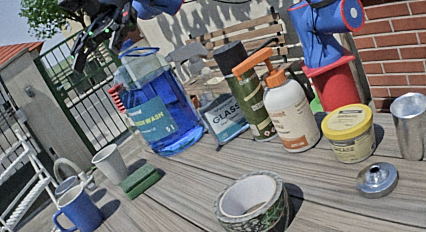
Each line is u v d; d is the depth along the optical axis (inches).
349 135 17.77
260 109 25.81
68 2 19.60
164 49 152.65
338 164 19.76
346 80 41.03
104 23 21.35
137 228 24.30
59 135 137.32
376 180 15.83
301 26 39.35
